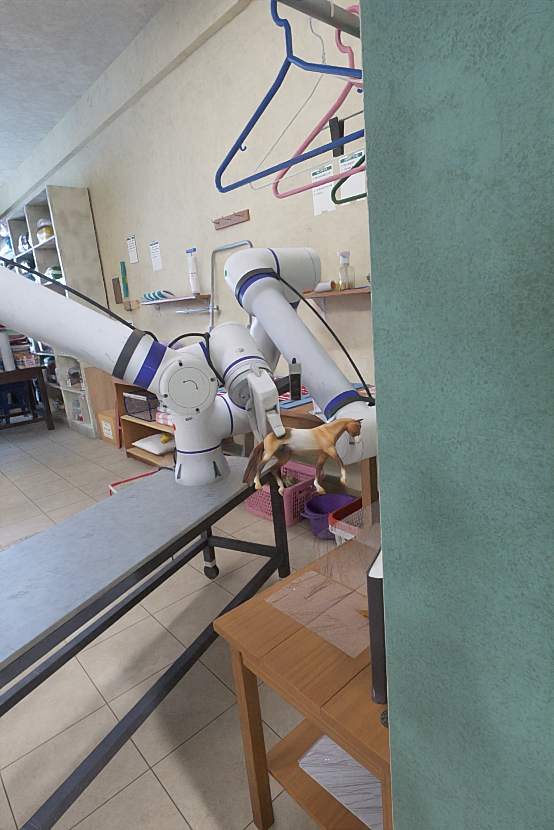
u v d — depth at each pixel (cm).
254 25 243.9
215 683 150.1
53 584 107.5
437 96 30.2
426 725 43.9
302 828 106.6
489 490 33.7
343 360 250.4
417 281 34.3
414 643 42.7
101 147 399.6
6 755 131.4
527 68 26.3
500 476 32.9
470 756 40.7
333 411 94.7
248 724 98.6
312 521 233.9
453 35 28.7
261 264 117.6
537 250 27.9
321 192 235.9
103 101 367.3
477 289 31.1
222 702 142.6
